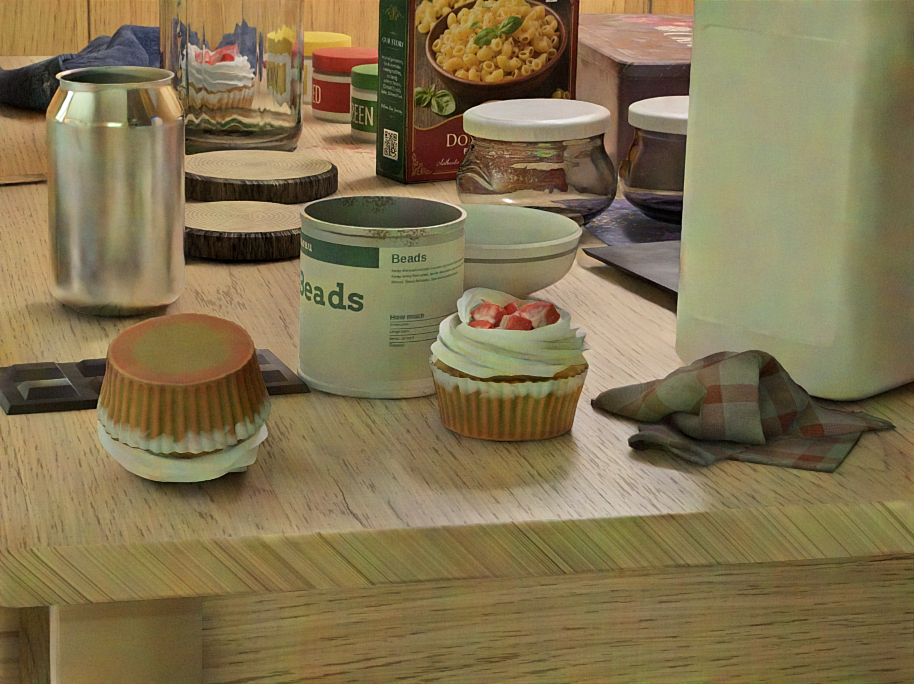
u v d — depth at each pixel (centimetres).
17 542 81.8
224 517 85.0
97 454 91.7
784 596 93.3
